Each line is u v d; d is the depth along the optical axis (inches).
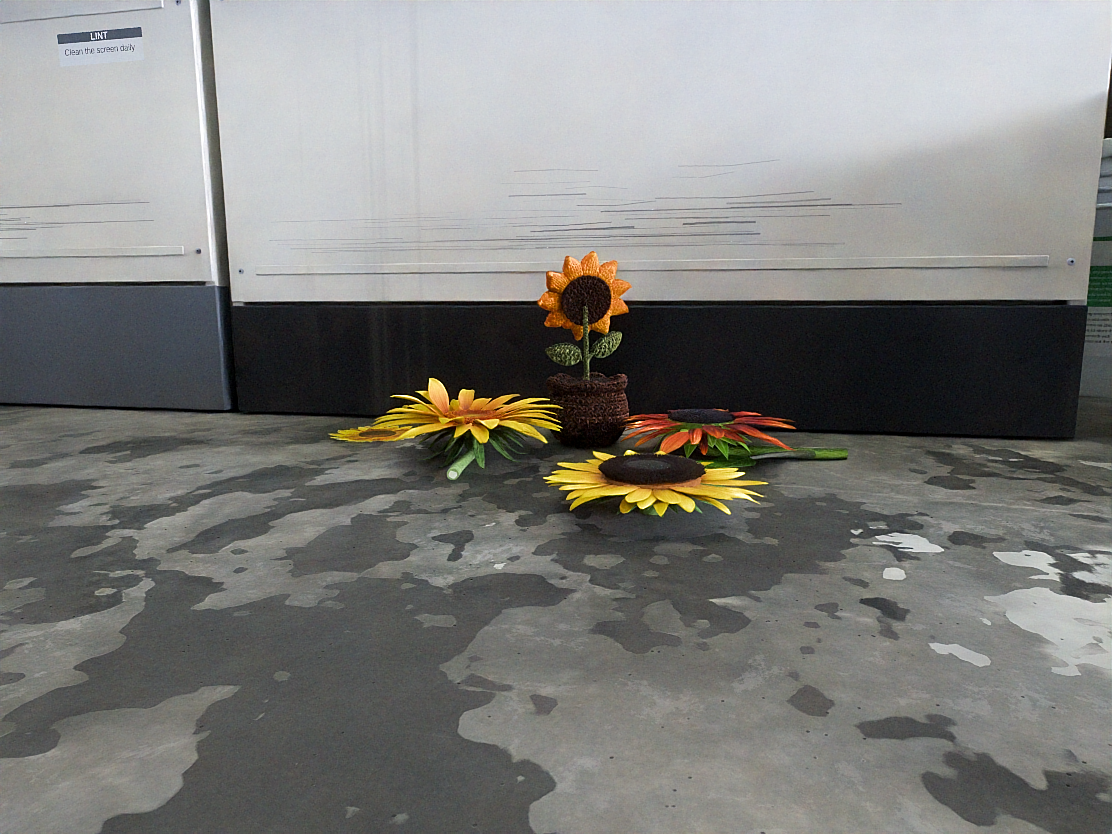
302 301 39.64
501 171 36.30
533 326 37.21
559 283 31.83
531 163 35.94
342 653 14.28
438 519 22.50
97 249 41.67
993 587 17.21
